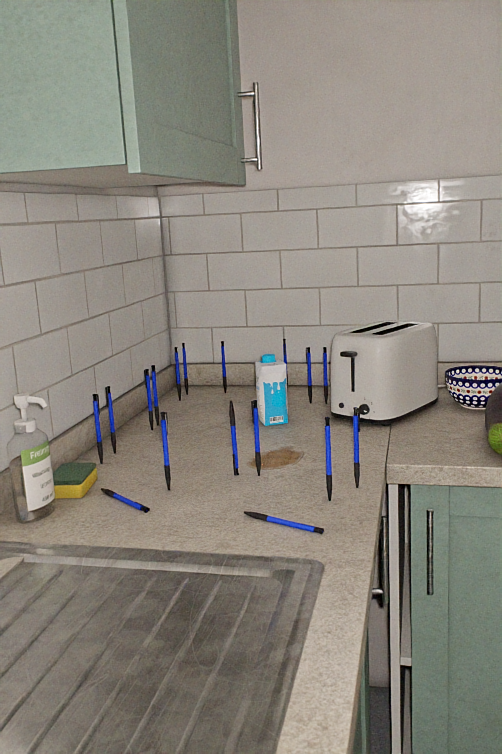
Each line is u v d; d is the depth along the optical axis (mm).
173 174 1090
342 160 1808
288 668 737
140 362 1795
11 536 1097
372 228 1822
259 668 743
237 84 1470
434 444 1412
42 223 1331
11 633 843
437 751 1472
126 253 1710
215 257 1930
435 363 1660
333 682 718
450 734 1465
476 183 1744
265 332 1946
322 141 1808
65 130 970
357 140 1789
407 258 1820
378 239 1825
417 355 1588
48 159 984
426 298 1831
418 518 1368
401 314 1855
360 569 939
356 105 1771
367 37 1731
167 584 935
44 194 1339
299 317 1916
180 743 649
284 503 1164
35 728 682
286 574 932
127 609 880
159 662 772
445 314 1830
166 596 906
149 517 1138
